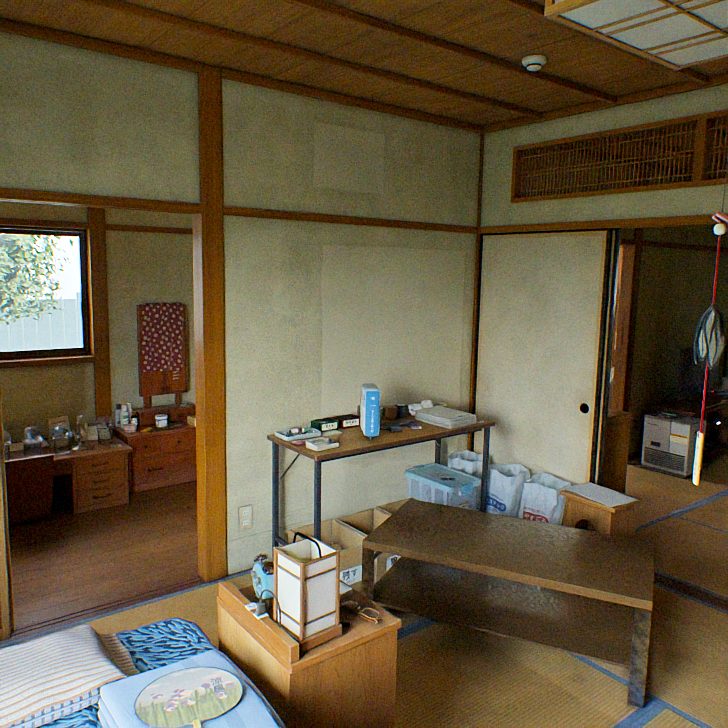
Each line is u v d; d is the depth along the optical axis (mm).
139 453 4711
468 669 2695
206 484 3320
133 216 4873
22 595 3226
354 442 3350
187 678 1650
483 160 4272
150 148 2960
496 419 4337
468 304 4377
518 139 4036
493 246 4255
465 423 3753
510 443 4255
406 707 2453
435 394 4286
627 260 5593
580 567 2673
